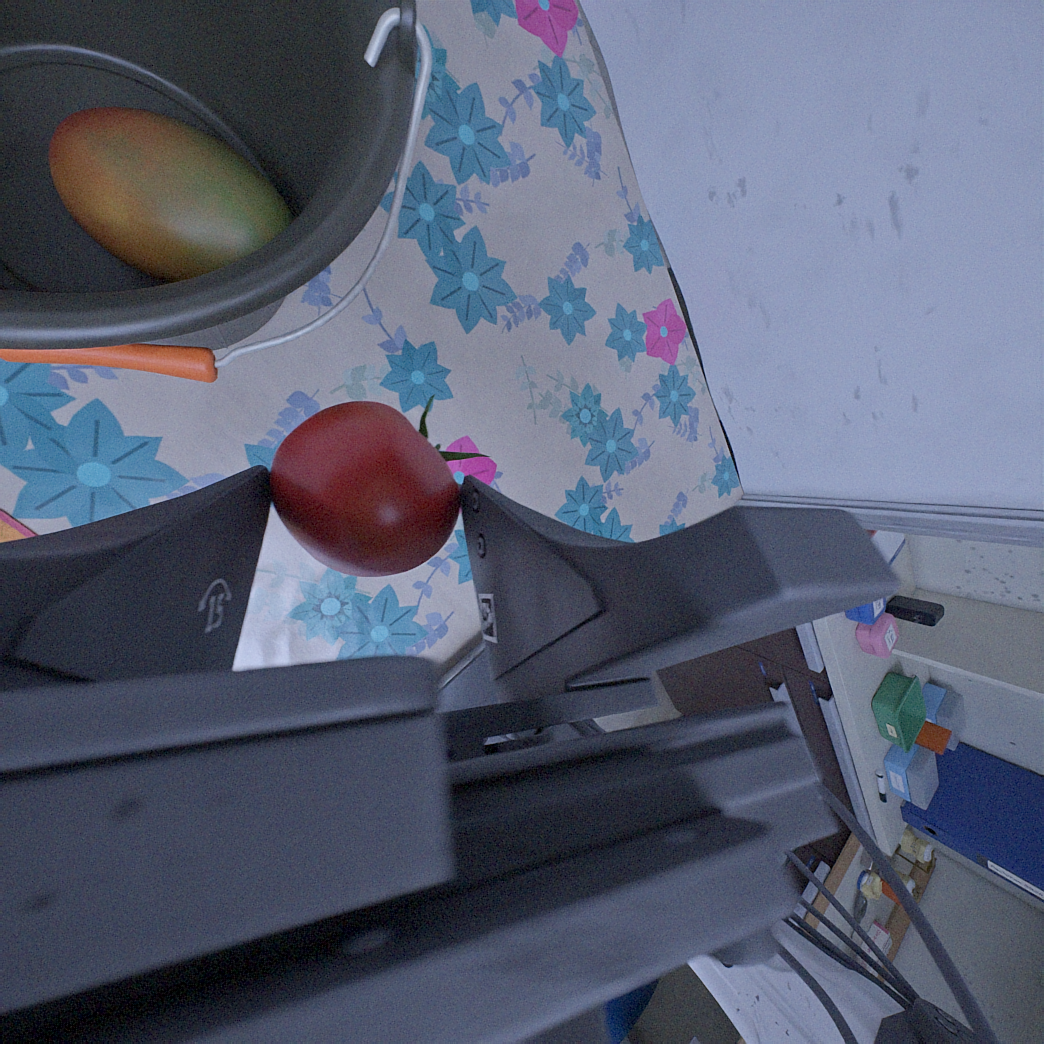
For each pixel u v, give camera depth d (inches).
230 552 3.77
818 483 24.19
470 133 16.92
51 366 11.87
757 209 18.45
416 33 7.00
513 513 3.96
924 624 36.14
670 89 18.11
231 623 3.92
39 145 11.15
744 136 17.05
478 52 16.73
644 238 21.96
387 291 16.04
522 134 18.02
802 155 16.22
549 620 3.19
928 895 61.72
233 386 13.99
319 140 9.89
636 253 21.81
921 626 38.52
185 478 13.63
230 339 12.71
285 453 4.57
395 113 7.20
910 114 13.68
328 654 16.44
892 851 47.11
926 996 54.82
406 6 6.52
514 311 18.75
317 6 8.22
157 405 13.09
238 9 9.82
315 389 15.20
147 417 13.01
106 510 12.78
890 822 45.71
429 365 17.14
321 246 6.88
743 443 26.66
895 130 14.13
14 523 11.78
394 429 4.85
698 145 18.41
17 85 10.85
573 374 20.70
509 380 19.01
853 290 17.78
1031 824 41.02
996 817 42.51
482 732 2.68
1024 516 17.40
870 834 47.01
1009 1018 50.82
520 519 3.79
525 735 16.64
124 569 2.24
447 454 5.73
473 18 16.49
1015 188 13.16
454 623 18.99
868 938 8.71
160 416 13.16
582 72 19.11
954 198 14.21
